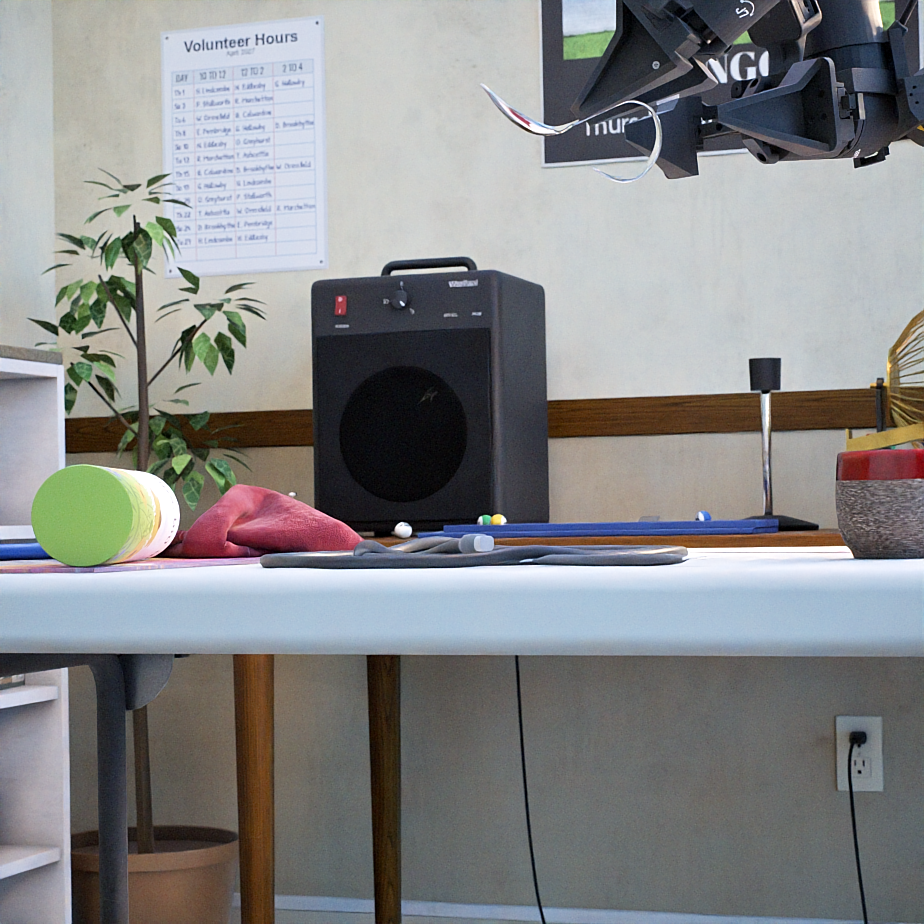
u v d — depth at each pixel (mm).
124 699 1767
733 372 3228
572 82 3317
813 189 3194
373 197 3428
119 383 3573
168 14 3555
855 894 3153
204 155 3526
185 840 3400
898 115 1483
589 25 3309
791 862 3186
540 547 1188
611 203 3297
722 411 3227
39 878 3042
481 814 3348
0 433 3076
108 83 3590
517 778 3329
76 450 3590
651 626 1081
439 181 3391
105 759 1757
